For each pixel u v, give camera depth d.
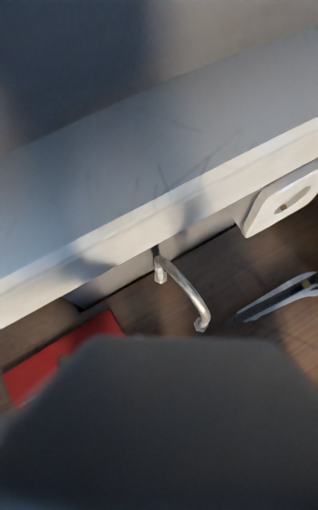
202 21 0.118
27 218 0.114
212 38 0.128
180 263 0.383
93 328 0.354
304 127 0.127
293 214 0.402
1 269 0.107
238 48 0.141
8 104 0.107
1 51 0.089
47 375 0.337
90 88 0.120
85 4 0.090
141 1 0.099
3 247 0.110
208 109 0.131
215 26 0.123
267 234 0.393
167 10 0.107
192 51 0.130
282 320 0.354
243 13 0.124
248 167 0.126
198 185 0.120
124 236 0.119
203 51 0.133
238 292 0.368
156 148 0.124
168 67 0.131
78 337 0.351
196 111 0.130
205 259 0.384
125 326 0.357
